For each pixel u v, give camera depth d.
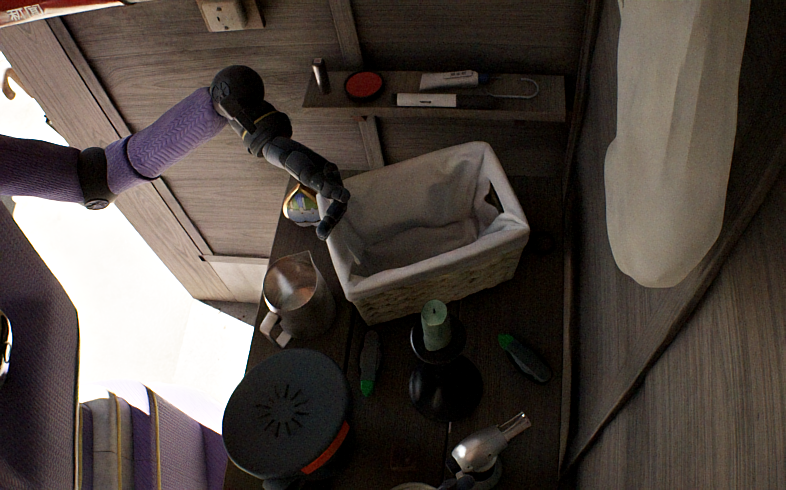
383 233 0.887
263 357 0.873
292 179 1.021
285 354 0.709
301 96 0.979
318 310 0.830
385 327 0.878
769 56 0.232
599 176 0.703
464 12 0.799
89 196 0.867
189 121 0.800
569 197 1.033
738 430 0.244
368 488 0.769
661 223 0.211
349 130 1.047
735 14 0.174
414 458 0.760
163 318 1.713
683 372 0.348
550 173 1.077
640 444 0.442
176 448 1.181
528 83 0.861
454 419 0.798
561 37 0.811
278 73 0.941
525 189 0.965
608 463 0.534
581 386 0.752
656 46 0.195
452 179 0.868
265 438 0.662
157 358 1.653
